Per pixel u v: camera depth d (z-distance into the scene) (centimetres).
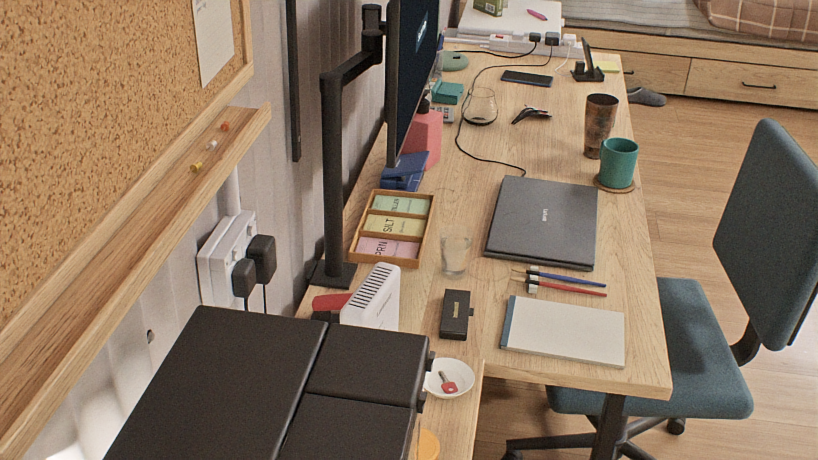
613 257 164.4
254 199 122.2
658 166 360.0
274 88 127.5
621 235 171.6
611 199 184.4
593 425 212.3
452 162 196.8
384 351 81.9
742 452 218.6
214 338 82.6
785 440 222.8
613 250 166.6
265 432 72.1
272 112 129.2
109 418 83.5
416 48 153.3
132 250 71.0
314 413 74.3
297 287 157.6
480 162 197.3
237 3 98.4
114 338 85.1
